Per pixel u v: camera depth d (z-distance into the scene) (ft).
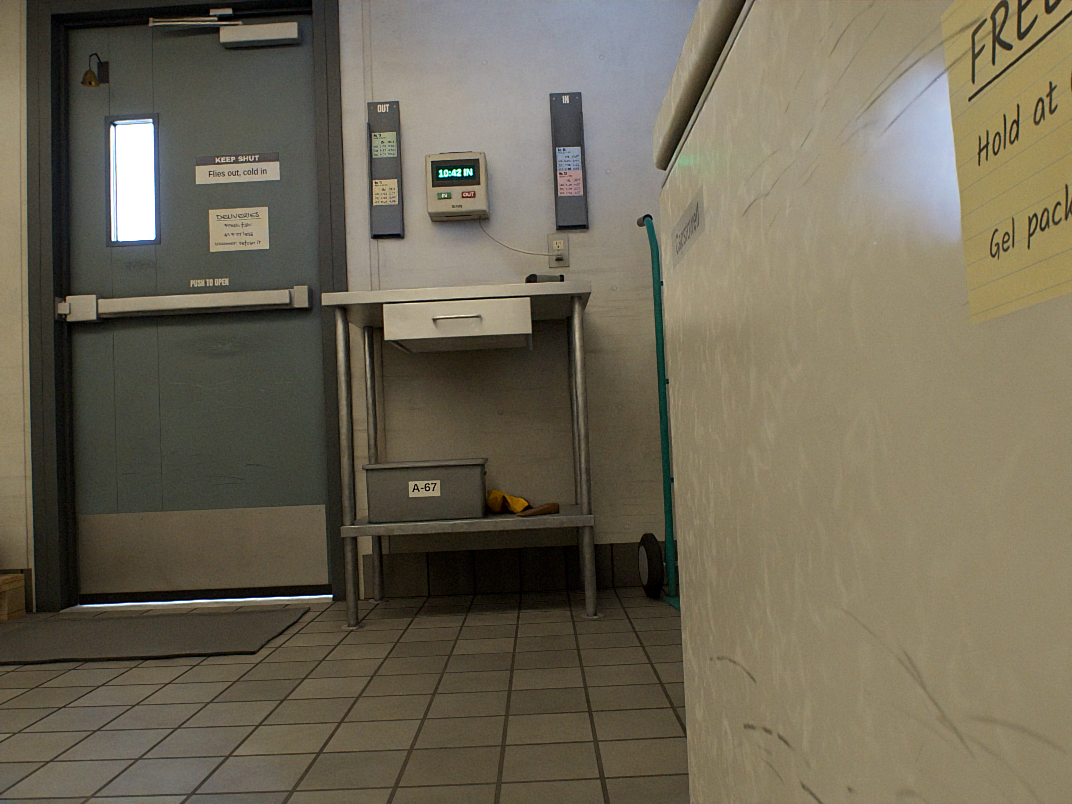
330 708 5.387
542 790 3.974
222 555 9.512
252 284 9.642
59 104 9.625
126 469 9.560
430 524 7.780
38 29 9.489
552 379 9.344
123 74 9.750
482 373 9.349
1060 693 0.786
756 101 1.739
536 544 9.270
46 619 8.618
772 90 1.623
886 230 1.135
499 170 9.442
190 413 9.584
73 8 9.497
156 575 9.505
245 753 4.629
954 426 0.973
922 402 1.053
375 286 9.392
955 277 0.954
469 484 8.008
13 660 6.863
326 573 9.500
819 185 1.389
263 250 9.658
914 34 1.020
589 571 7.773
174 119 9.725
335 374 9.314
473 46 9.501
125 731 5.073
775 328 1.687
